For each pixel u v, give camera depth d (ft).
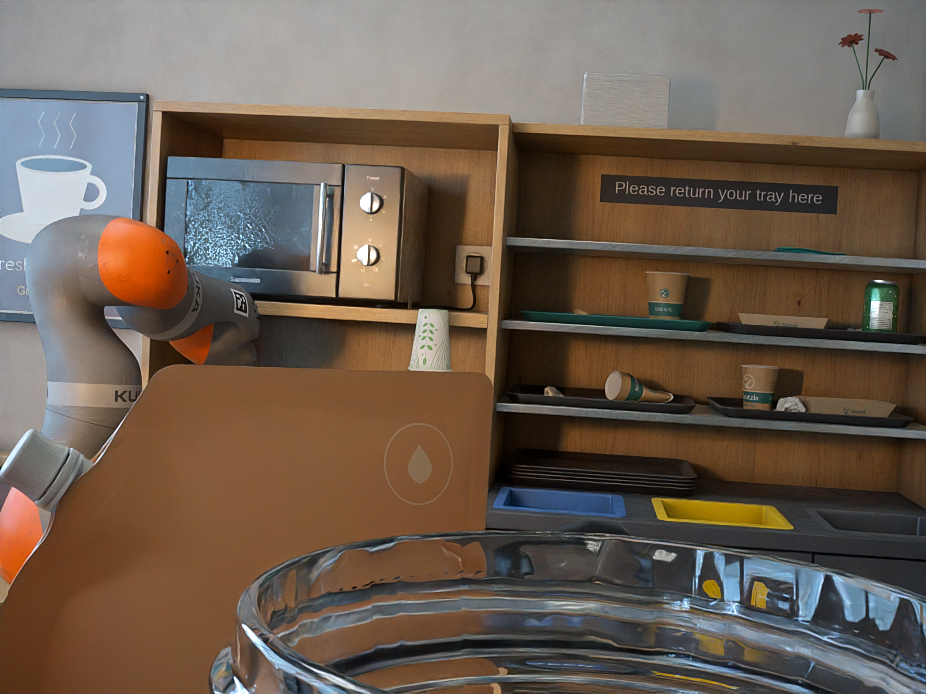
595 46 8.298
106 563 0.976
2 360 8.815
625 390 7.763
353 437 1.071
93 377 5.476
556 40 8.324
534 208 8.305
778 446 8.184
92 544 0.969
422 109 8.436
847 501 7.592
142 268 5.501
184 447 1.010
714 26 8.210
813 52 8.147
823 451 8.154
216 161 7.315
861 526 7.124
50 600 0.971
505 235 7.323
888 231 8.064
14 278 8.743
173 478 1.000
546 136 7.459
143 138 8.584
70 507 0.957
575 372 8.311
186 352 6.827
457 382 1.127
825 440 8.150
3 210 8.736
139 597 0.979
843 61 8.128
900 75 8.092
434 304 8.397
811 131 8.165
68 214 8.685
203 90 8.594
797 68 8.162
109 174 8.643
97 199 8.659
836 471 8.149
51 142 8.682
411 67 8.434
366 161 8.415
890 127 8.110
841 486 8.149
